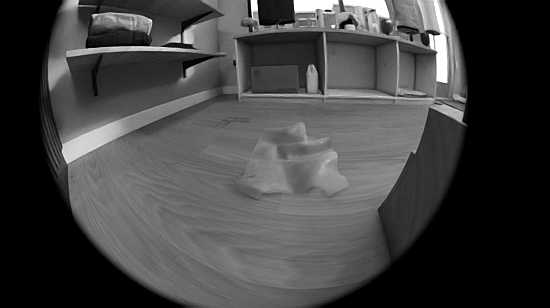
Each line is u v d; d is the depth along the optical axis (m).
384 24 0.648
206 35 1.300
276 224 0.185
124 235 0.086
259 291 0.053
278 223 0.186
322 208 0.200
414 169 0.085
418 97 0.636
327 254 0.098
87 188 0.128
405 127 0.395
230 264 0.104
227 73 1.593
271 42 1.313
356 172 0.271
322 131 0.543
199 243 0.137
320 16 0.955
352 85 1.176
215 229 0.173
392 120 0.504
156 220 0.161
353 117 0.643
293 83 1.054
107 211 0.113
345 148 0.392
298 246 0.130
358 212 0.157
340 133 0.500
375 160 0.287
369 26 0.759
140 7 0.501
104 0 0.253
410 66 0.830
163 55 0.583
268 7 0.978
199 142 0.518
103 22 0.206
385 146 0.330
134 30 0.352
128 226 0.113
